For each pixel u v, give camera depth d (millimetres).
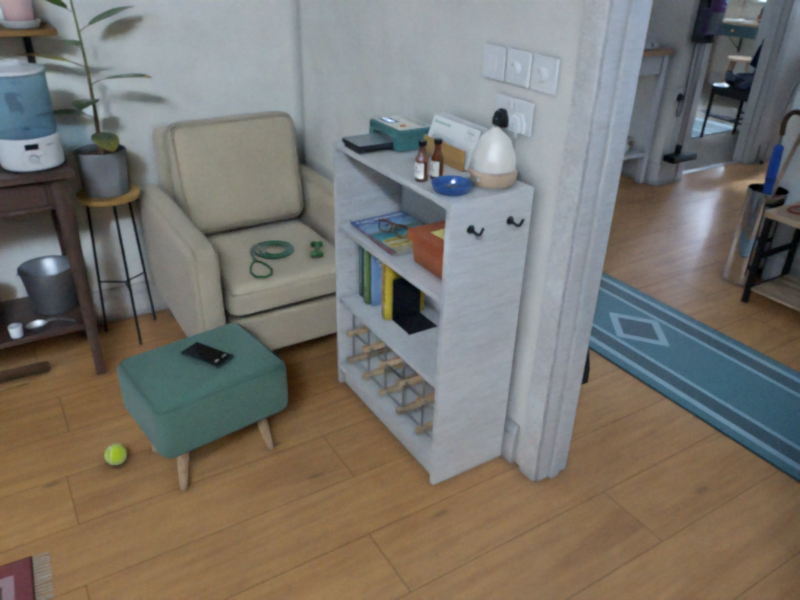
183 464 1983
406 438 2146
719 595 1740
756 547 1882
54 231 2624
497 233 1757
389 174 1851
